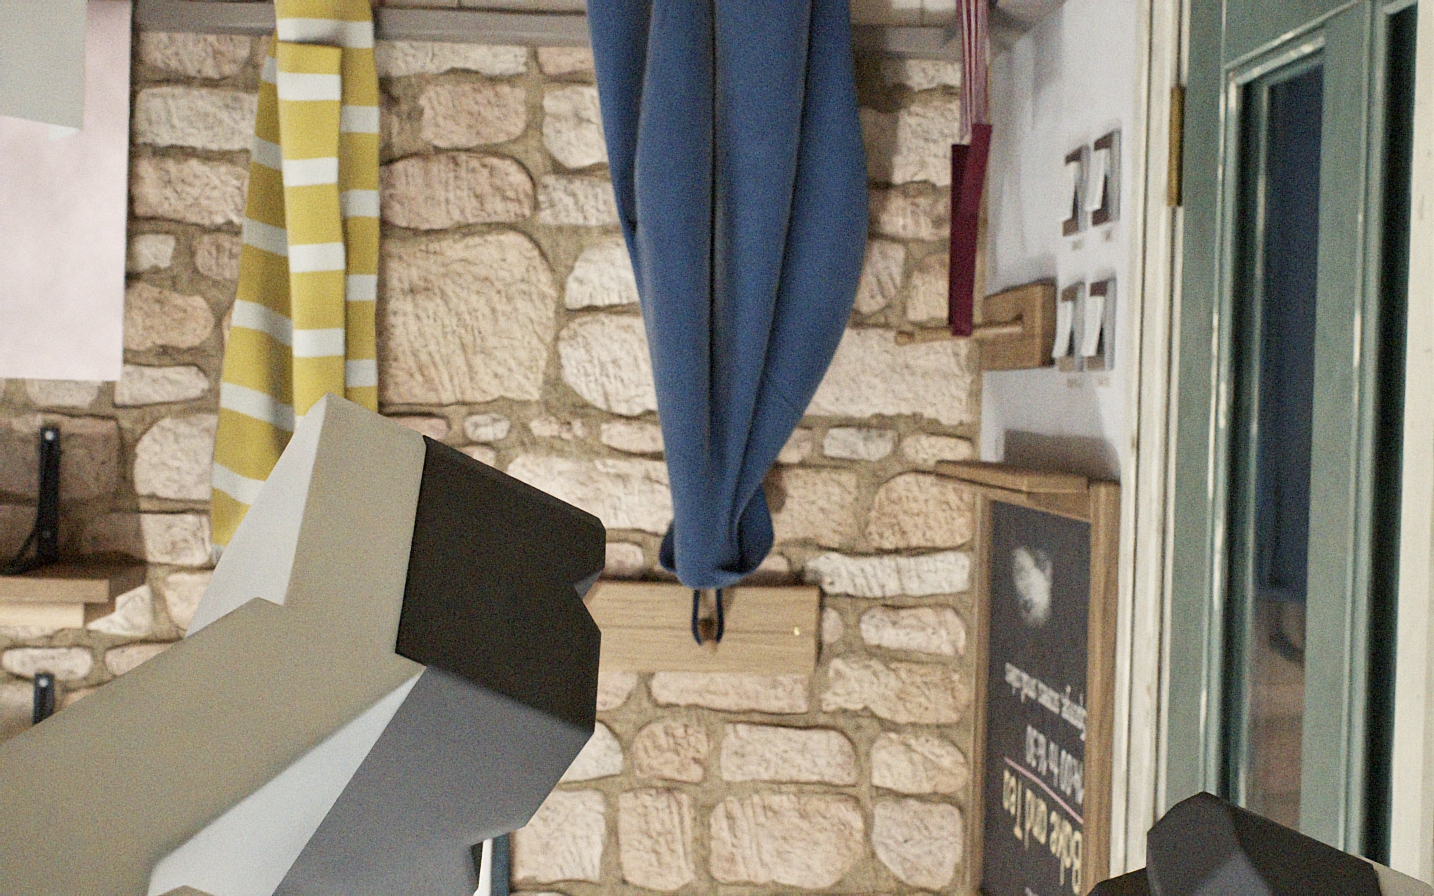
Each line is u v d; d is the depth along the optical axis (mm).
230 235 3010
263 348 2894
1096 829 2263
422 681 102
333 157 2828
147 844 85
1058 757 2469
